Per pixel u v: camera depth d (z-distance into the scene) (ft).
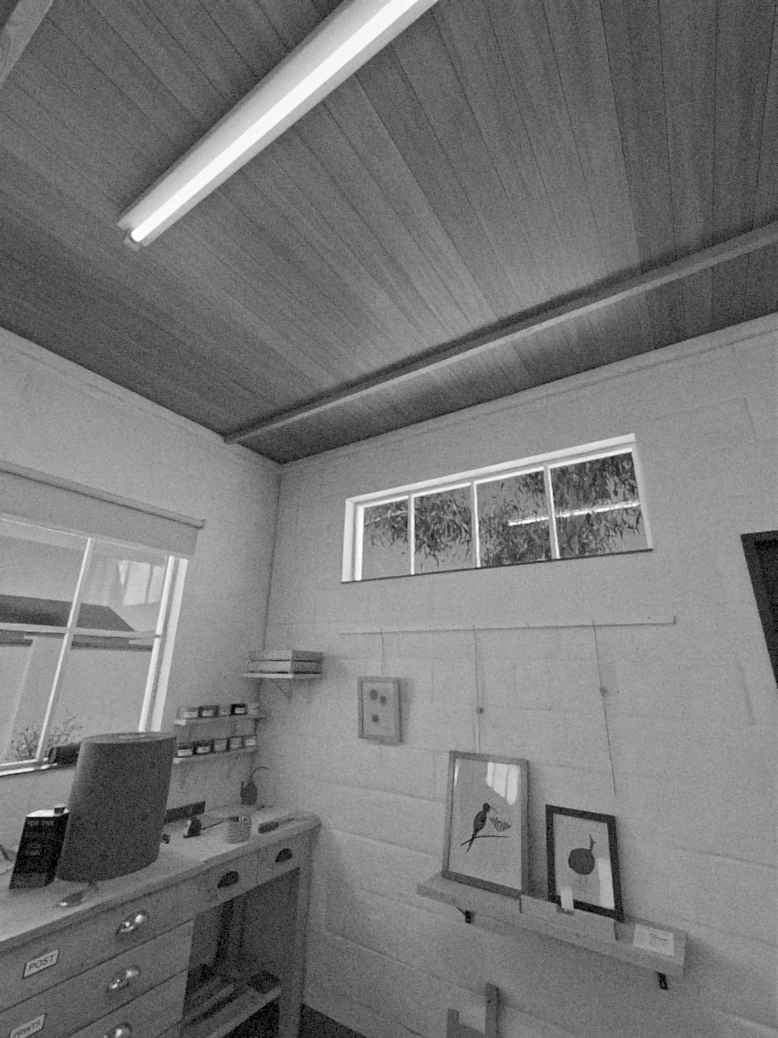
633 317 6.056
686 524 5.941
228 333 6.464
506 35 3.422
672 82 3.679
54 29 3.449
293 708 8.610
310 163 4.286
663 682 5.611
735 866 4.850
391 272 5.427
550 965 5.475
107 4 3.313
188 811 7.494
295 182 4.454
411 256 5.215
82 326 6.395
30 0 3.198
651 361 6.613
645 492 6.314
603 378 6.982
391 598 8.092
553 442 7.243
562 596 6.533
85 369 7.262
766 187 4.449
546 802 5.942
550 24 3.363
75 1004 4.207
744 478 5.737
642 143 4.092
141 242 4.964
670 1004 4.847
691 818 5.139
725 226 4.830
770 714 5.026
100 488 7.297
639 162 4.241
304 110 3.773
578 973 5.316
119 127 4.044
